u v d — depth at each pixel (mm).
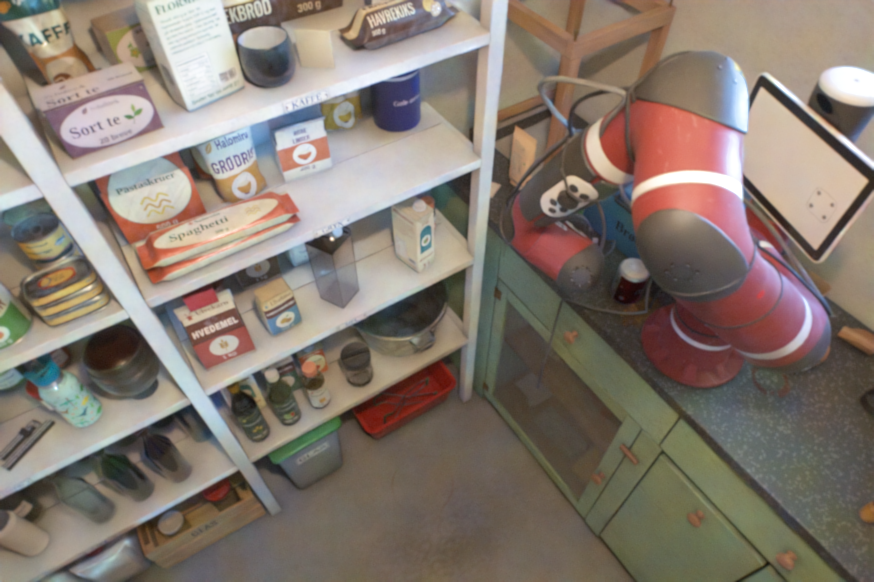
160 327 1074
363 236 1561
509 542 1845
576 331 1369
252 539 1848
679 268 562
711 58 565
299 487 1922
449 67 1446
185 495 1514
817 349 780
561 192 779
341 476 1977
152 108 828
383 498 1931
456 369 2241
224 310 1226
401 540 1848
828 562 983
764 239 893
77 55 840
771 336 686
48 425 1214
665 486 1339
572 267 960
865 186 731
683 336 1133
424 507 1913
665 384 1168
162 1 760
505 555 1821
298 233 1117
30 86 924
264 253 1094
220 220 1051
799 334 715
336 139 1300
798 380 1174
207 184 1204
